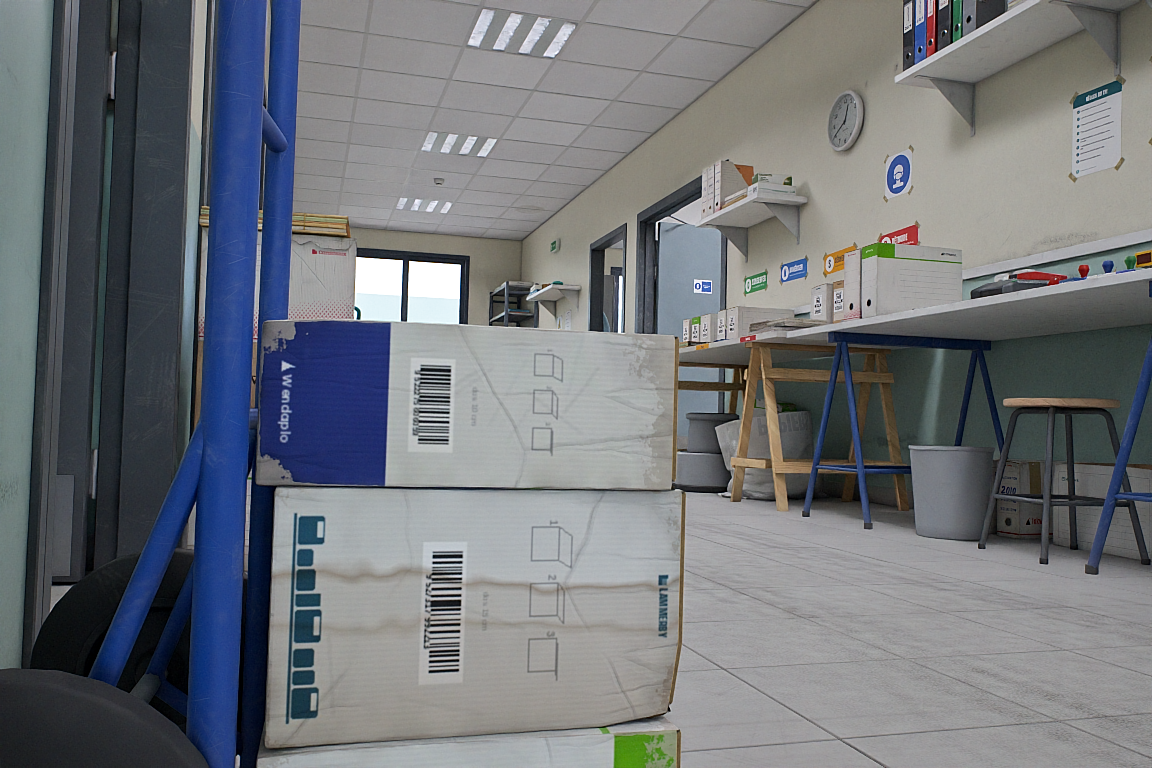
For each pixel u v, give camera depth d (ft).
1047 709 3.873
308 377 1.798
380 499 1.820
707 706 3.800
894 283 10.573
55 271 3.271
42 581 3.251
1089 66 10.855
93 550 6.660
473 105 22.834
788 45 17.827
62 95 3.277
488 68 20.423
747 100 19.440
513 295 39.296
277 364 1.788
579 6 17.276
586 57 19.673
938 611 5.937
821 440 11.842
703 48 19.060
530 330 1.897
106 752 1.447
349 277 7.143
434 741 1.821
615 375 1.929
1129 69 10.319
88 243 6.176
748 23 17.820
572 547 1.926
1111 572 7.817
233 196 1.712
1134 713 3.848
